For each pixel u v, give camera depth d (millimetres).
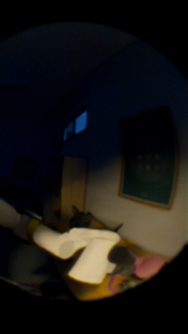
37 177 3006
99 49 471
